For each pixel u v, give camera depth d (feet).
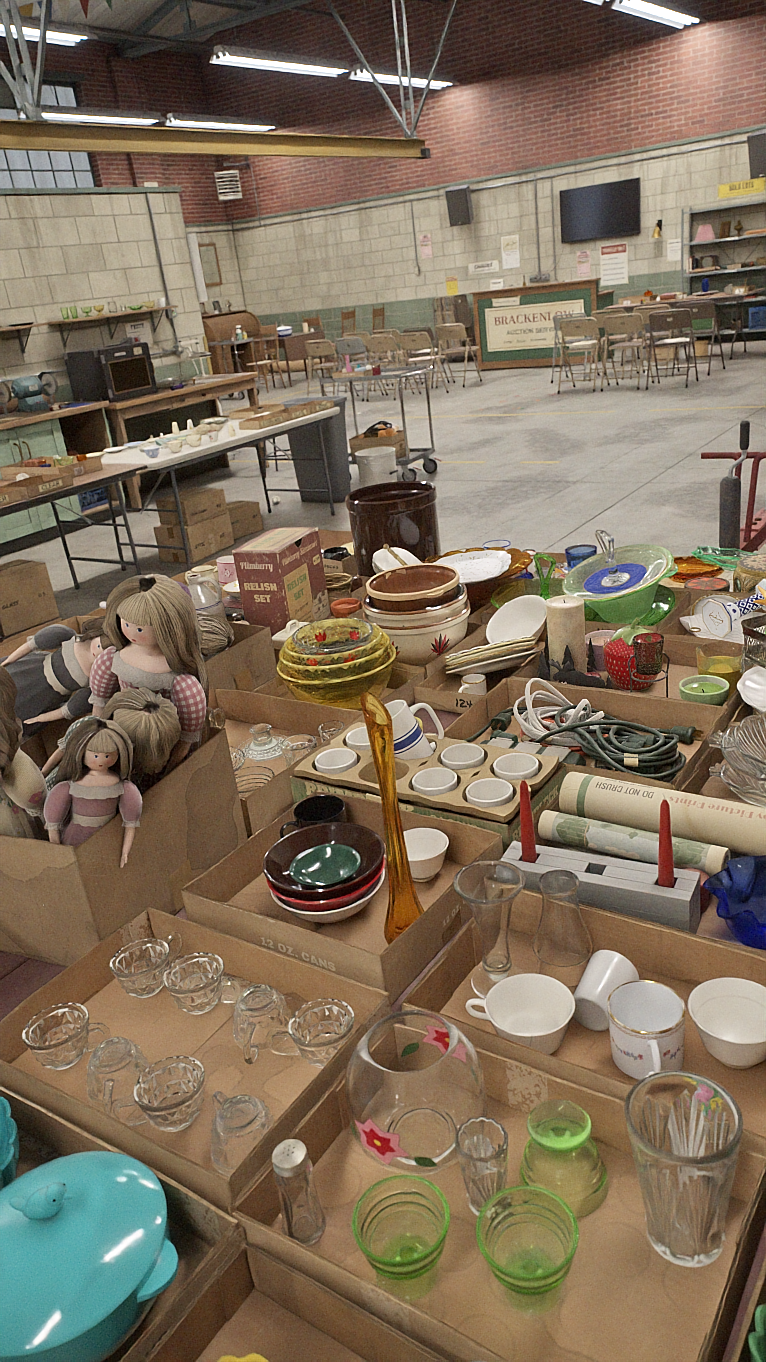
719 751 5.335
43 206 25.530
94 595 19.601
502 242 51.614
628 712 5.914
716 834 4.395
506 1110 3.397
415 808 4.909
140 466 18.320
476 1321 2.754
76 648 4.943
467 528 21.005
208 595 7.955
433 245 53.801
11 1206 2.881
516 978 3.713
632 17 44.605
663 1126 3.054
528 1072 3.297
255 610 7.916
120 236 27.572
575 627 6.379
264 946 4.254
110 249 27.349
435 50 49.870
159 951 4.419
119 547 20.902
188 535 20.816
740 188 44.739
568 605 6.378
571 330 37.289
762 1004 3.519
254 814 5.247
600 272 49.460
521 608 7.332
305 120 55.224
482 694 6.451
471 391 41.894
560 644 6.432
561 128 47.953
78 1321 2.608
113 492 26.402
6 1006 4.247
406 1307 2.613
